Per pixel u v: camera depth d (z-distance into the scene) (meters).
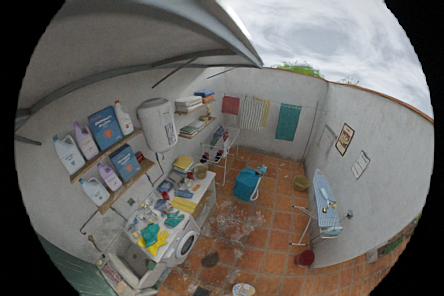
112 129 0.621
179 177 1.495
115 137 0.656
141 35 0.237
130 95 0.826
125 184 0.756
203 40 0.448
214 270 1.022
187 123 1.815
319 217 0.931
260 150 3.417
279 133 2.591
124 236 0.752
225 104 2.439
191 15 0.143
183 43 0.460
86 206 0.432
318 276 0.568
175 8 0.105
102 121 0.529
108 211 0.660
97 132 0.504
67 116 0.299
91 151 0.473
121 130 0.724
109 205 0.545
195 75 1.683
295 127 2.355
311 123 2.440
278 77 2.274
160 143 0.988
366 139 0.733
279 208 1.939
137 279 0.393
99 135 0.523
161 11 0.097
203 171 1.655
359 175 0.756
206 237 1.512
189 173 1.540
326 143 1.851
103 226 0.552
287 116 2.317
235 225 1.715
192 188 1.404
